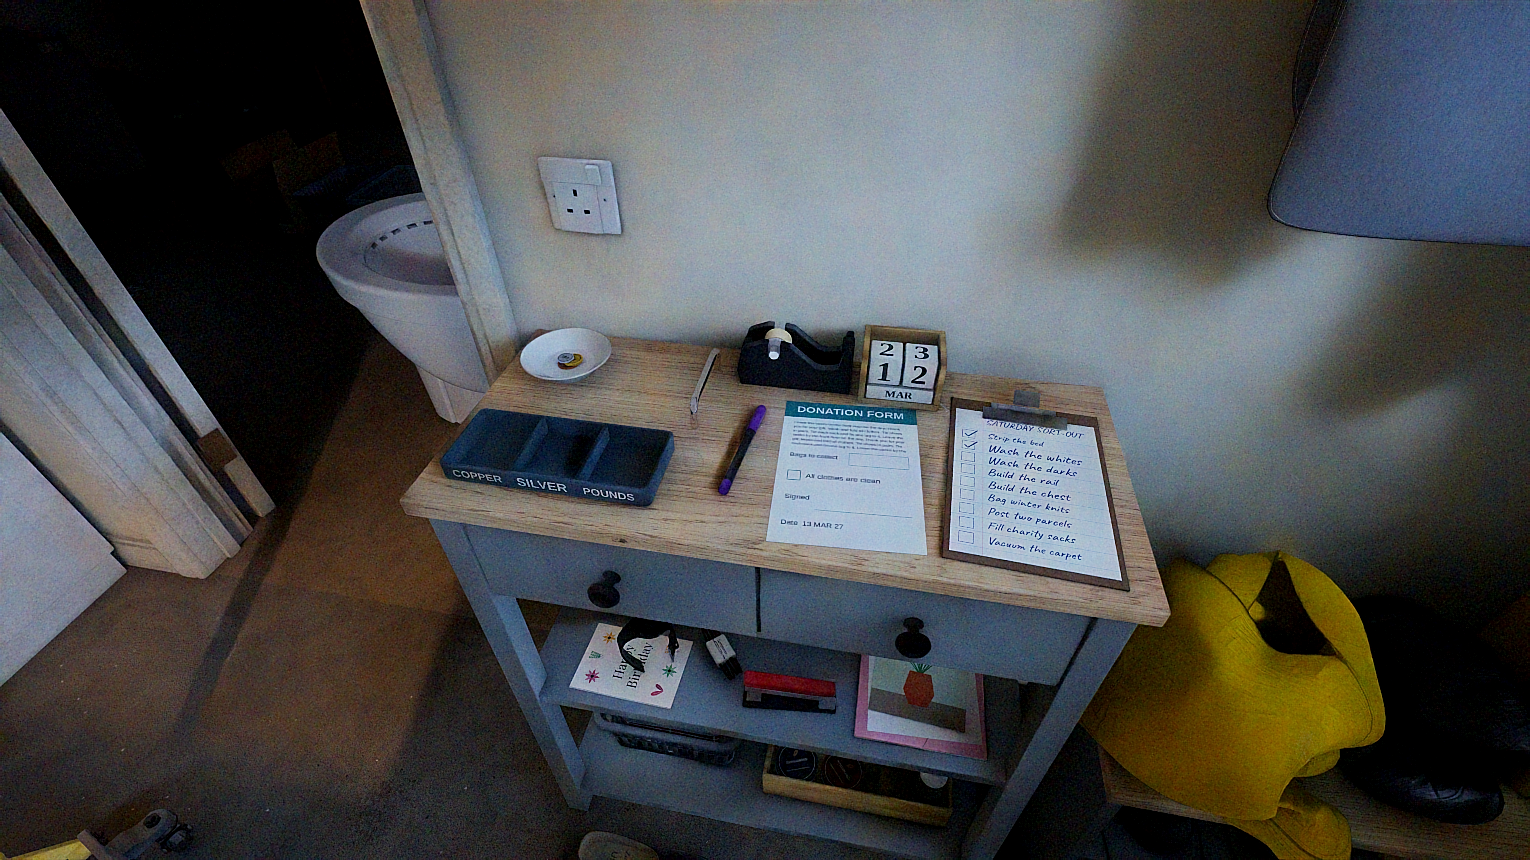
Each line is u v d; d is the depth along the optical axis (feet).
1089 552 2.038
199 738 4.274
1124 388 2.735
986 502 2.193
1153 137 2.139
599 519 2.159
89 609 4.992
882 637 2.297
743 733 2.967
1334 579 3.182
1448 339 2.374
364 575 5.214
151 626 4.883
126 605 5.017
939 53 2.099
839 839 3.565
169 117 13.805
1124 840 3.130
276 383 7.055
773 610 2.312
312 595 5.078
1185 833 3.017
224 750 4.217
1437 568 3.029
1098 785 2.821
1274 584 2.697
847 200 2.448
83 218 10.141
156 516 4.776
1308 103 1.704
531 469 2.312
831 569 2.039
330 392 6.937
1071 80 2.081
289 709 4.414
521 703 3.154
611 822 3.901
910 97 2.193
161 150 12.344
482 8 2.258
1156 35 1.969
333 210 9.185
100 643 4.781
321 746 4.234
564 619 3.399
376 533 5.529
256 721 4.355
